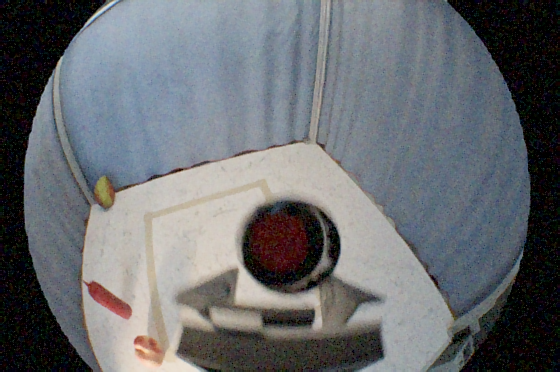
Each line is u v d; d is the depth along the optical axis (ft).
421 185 1.713
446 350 1.938
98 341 0.937
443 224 1.518
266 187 2.607
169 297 1.560
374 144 2.208
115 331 1.143
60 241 1.172
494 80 0.472
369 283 1.729
